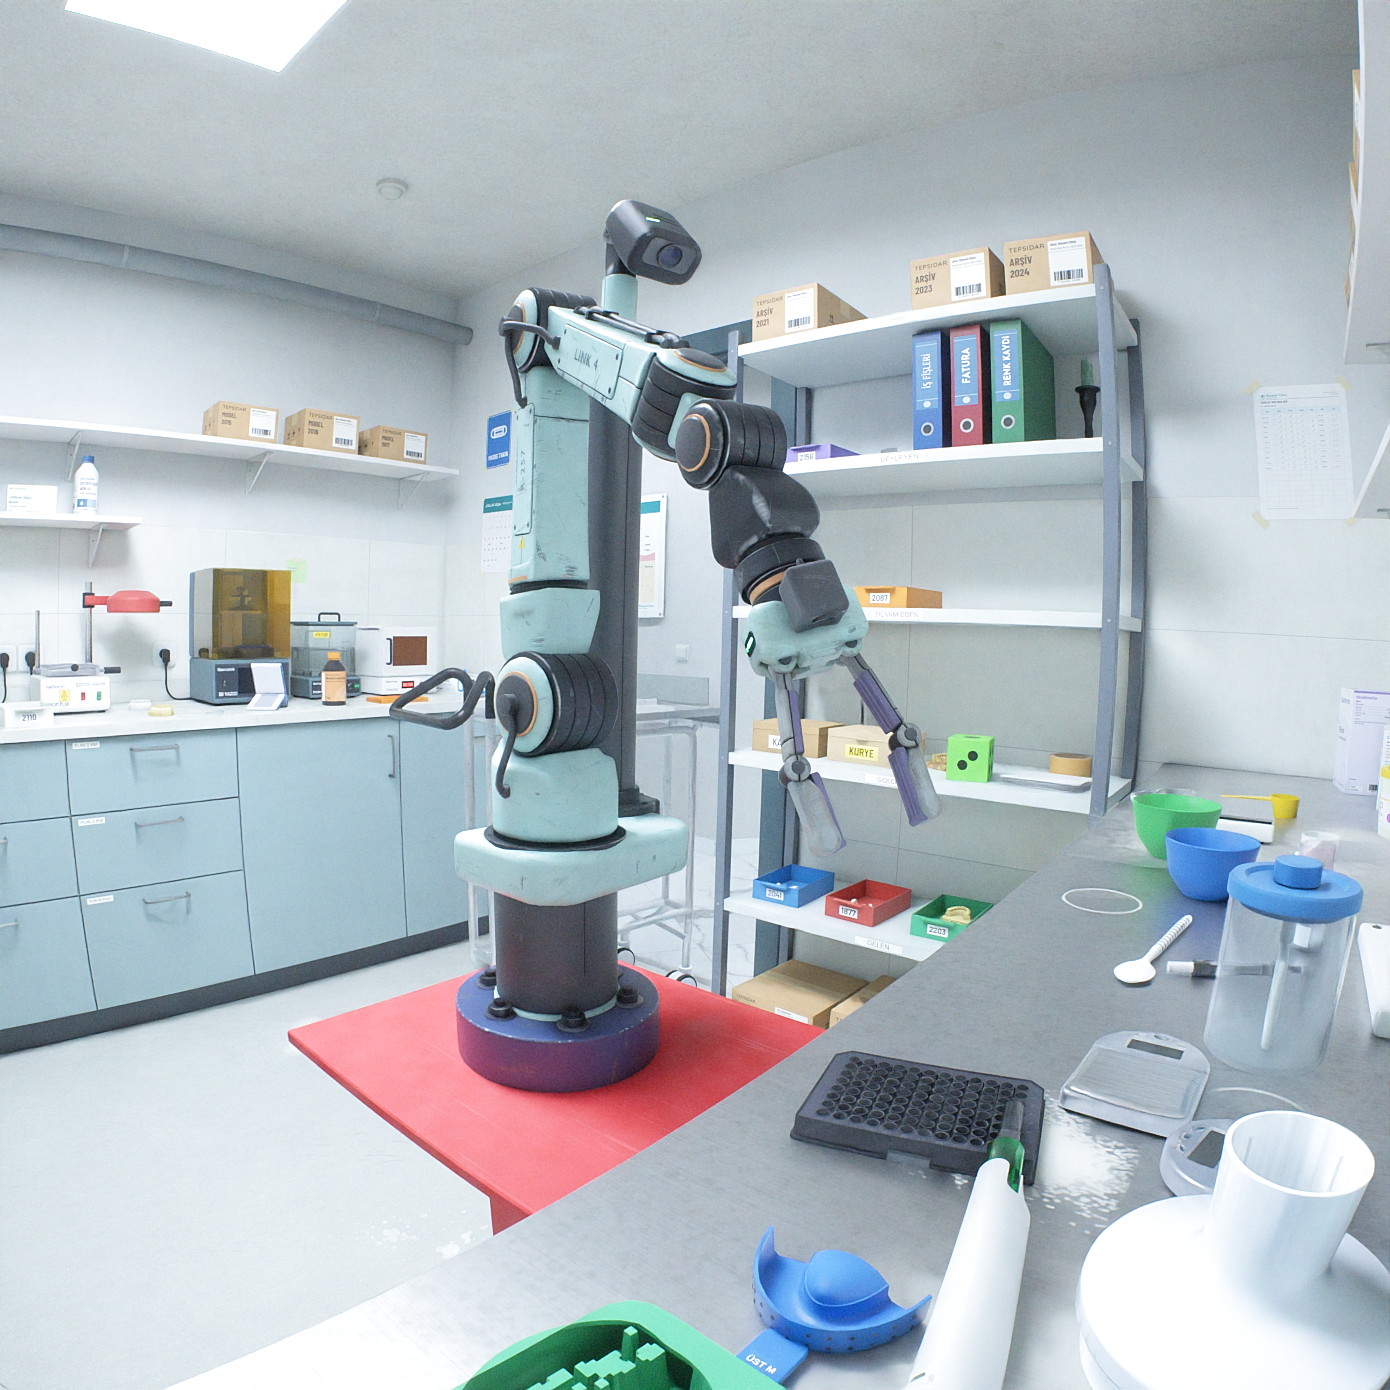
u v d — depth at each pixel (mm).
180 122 1739
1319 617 1463
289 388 2784
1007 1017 531
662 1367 212
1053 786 1593
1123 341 1628
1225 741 1608
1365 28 459
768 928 2403
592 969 621
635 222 640
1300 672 1496
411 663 2983
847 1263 280
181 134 1799
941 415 1687
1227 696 1602
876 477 1883
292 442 2708
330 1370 221
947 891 2057
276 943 2304
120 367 2284
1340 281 1347
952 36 1530
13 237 1819
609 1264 298
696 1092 590
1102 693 1467
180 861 2066
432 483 3325
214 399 2566
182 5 1241
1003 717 1947
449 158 2151
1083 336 1635
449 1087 576
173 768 2044
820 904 2047
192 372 2487
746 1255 306
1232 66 1399
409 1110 538
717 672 4176
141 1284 1066
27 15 1128
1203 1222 249
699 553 4213
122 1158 1409
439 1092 567
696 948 2970
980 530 1958
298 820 2355
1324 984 530
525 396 606
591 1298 277
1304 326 1417
